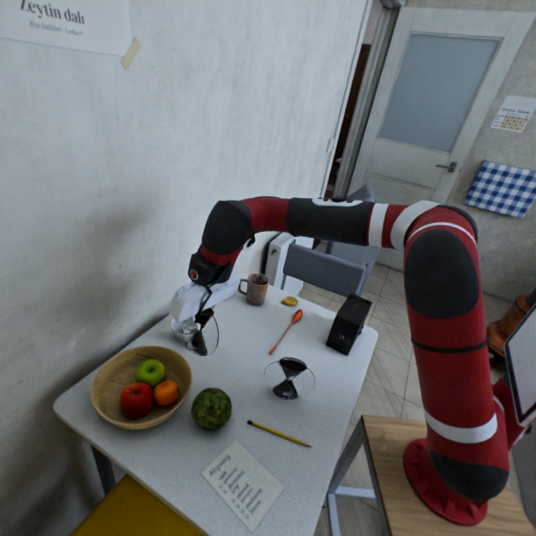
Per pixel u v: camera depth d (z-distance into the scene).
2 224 0.540
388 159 2.746
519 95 2.331
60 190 0.606
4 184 0.522
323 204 0.666
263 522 0.605
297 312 1.151
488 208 2.635
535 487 1.495
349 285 1.441
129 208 0.774
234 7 0.842
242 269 1.524
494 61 2.197
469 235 0.464
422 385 0.524
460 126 2.439
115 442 0.690
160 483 0.635
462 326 0.445
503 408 0.653
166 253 0.966
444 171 2.597
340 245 2.447
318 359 0.985
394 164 2.741
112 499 0.821
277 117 1.279
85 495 1.046
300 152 1.639
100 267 0.759
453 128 2.463
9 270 0.577
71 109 0.572
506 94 2.361
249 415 0.790
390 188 2.841
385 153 2.736
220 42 0.842
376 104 2.609
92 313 0.789
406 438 0.948
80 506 1.044
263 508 0.623
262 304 1.180
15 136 0.512
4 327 0.607
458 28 2.207
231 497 0.631
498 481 0.527
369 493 1.242
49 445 0.822
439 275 0.438
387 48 2.463
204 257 0.672
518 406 0.594
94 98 0.601
